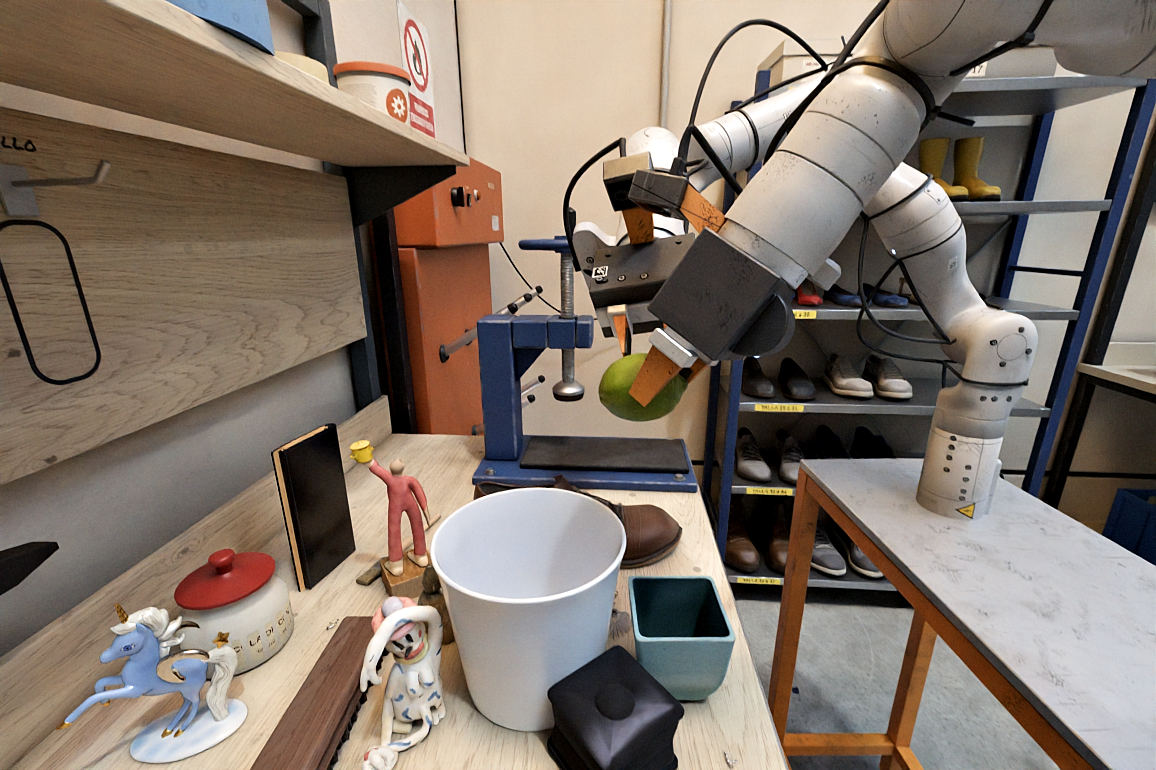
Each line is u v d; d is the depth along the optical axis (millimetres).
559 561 557
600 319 480
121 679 416
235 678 508
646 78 1685
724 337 328
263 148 786
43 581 495
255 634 510
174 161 574
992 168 1676
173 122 567
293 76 435
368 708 474
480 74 1724
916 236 705
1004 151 1659
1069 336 1484
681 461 909
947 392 790
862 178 309
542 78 1712
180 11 323
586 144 1760
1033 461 1603
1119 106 1597
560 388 906
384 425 1090
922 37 290
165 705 480
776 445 1895
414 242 1079
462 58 1715
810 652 1654
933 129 1658
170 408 574
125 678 408
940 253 707
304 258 813
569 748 406
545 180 1807
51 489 500
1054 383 1531
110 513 558
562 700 401
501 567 551
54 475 502
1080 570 688
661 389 368
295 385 874
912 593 692
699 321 335
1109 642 568
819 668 1593
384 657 531
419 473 938
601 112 1727
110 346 505
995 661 554
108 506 556
